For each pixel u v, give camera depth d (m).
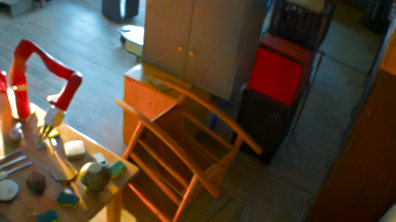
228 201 3.053
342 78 4.700
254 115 3.342
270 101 3.181
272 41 3.009
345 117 4.149
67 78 2.218
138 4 5.273
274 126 3.277
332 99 4.368
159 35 3.116
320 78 4.655
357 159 2.352
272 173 3.506
